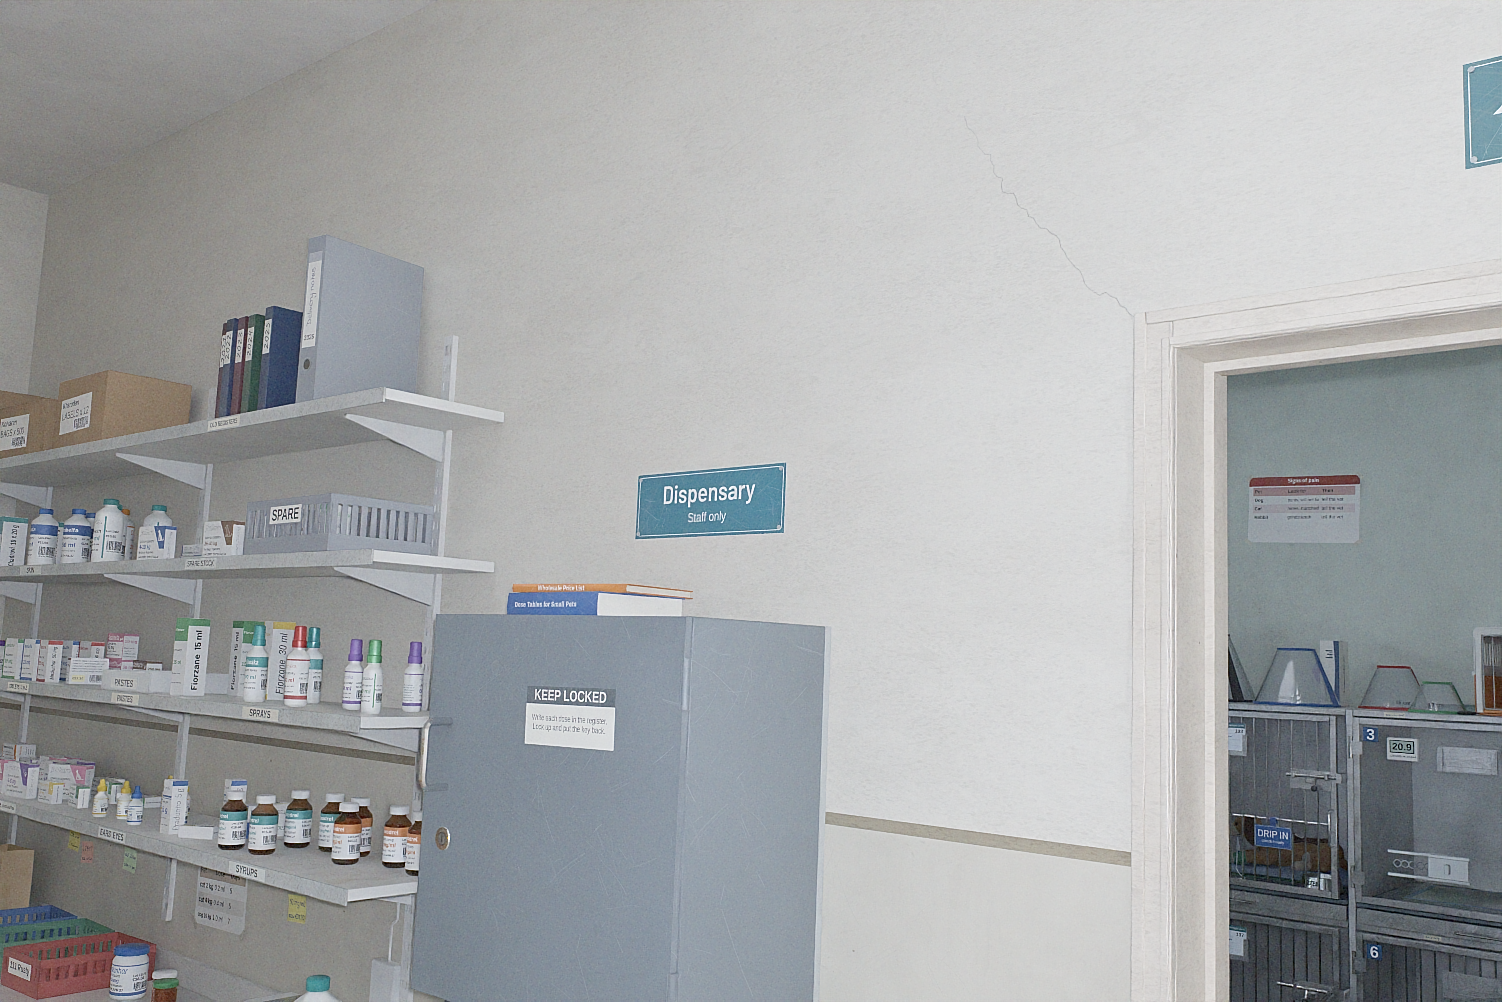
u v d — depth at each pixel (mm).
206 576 2769
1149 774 1436
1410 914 4319
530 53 2360
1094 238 1571
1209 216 1479
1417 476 4838
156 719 3003
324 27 2715
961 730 1611
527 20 2378
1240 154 1464
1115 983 1445
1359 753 4177
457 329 2408
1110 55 1586
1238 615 5211
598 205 2185
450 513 2355
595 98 2223
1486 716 3982
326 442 2563
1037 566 1569
